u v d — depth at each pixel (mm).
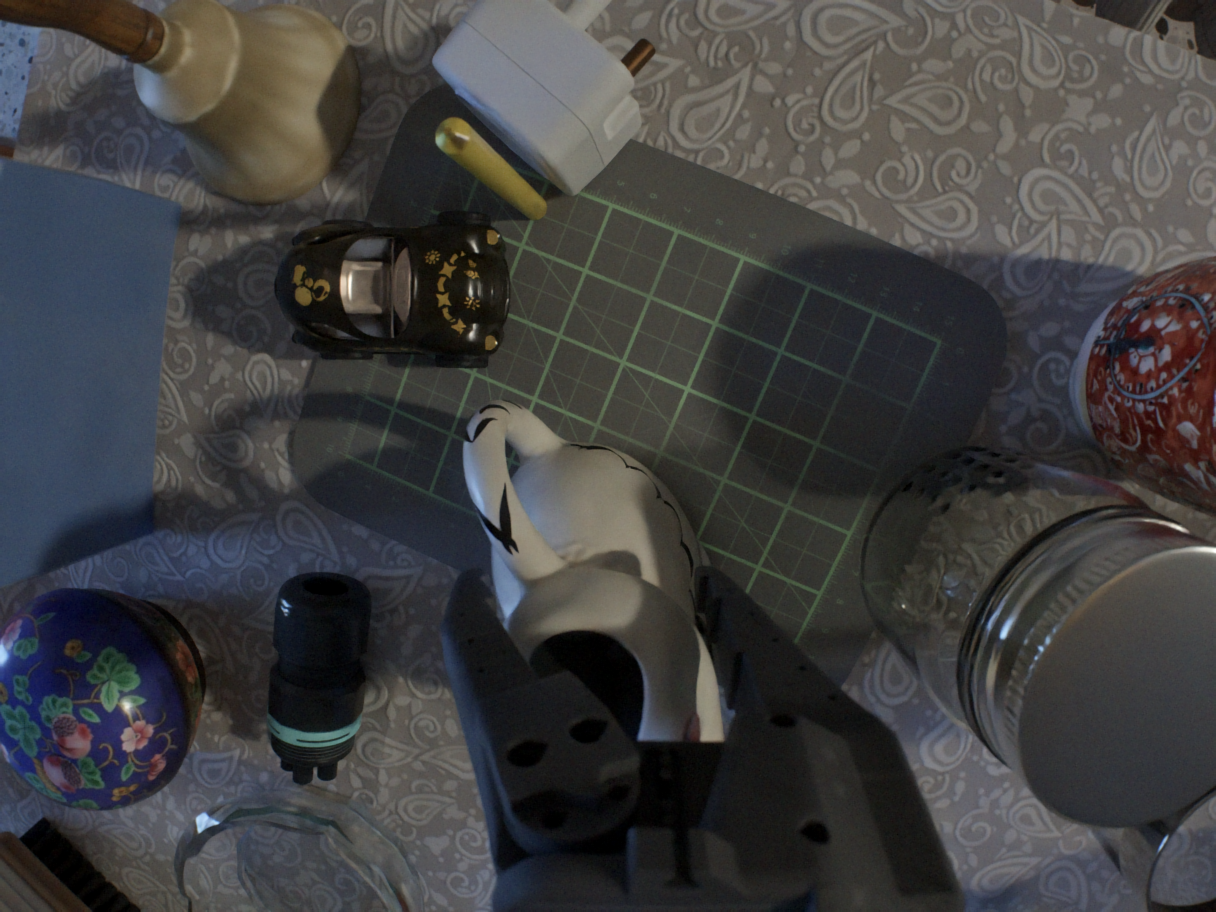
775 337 240
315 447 269
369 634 280
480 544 265
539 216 242
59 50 263
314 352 244
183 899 319
